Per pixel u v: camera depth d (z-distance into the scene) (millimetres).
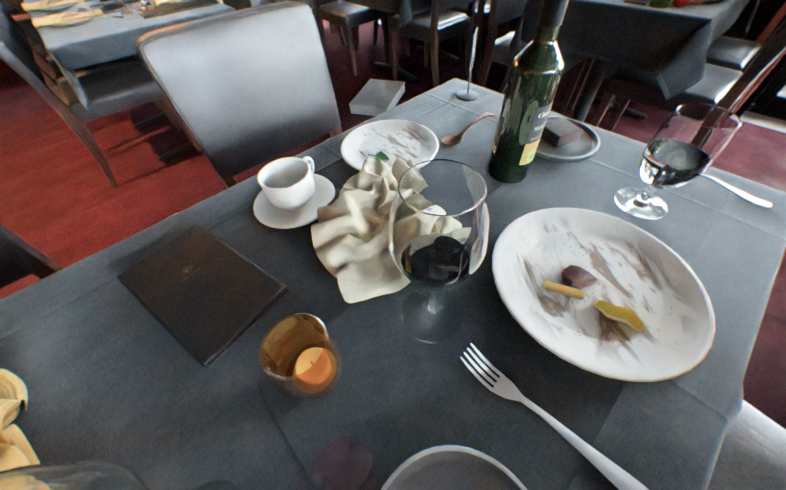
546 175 582
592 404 327
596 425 314
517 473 292
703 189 539
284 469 301
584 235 467
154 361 378
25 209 1743
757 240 461
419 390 343
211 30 732
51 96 1467
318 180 577
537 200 538
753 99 1971
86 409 345
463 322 394
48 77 1686
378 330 392
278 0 3040
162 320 399
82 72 1829
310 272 456
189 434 324
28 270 704
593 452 295
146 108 2535
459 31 2268
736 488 482
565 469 292
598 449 301
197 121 791
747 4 1677
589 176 575
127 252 498
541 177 579
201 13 1520
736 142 1881
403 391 343
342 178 602
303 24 855
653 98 1433
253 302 411
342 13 2452
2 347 398
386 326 395
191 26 710
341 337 388
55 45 1268
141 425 332
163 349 387
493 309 404
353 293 404
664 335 359
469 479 281
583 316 382
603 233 464
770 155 1784
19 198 1812
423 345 377
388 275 444
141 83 1672
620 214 507
